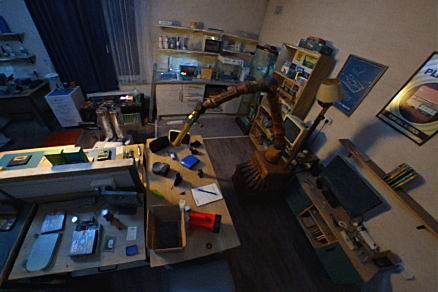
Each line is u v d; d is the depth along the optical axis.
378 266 1.043
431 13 0.692
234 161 2.489
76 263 0.642
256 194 1.748
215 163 2.388
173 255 0.800
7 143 1.805
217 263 1.034
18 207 0.734
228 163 2.434
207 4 2.063
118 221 0.850
